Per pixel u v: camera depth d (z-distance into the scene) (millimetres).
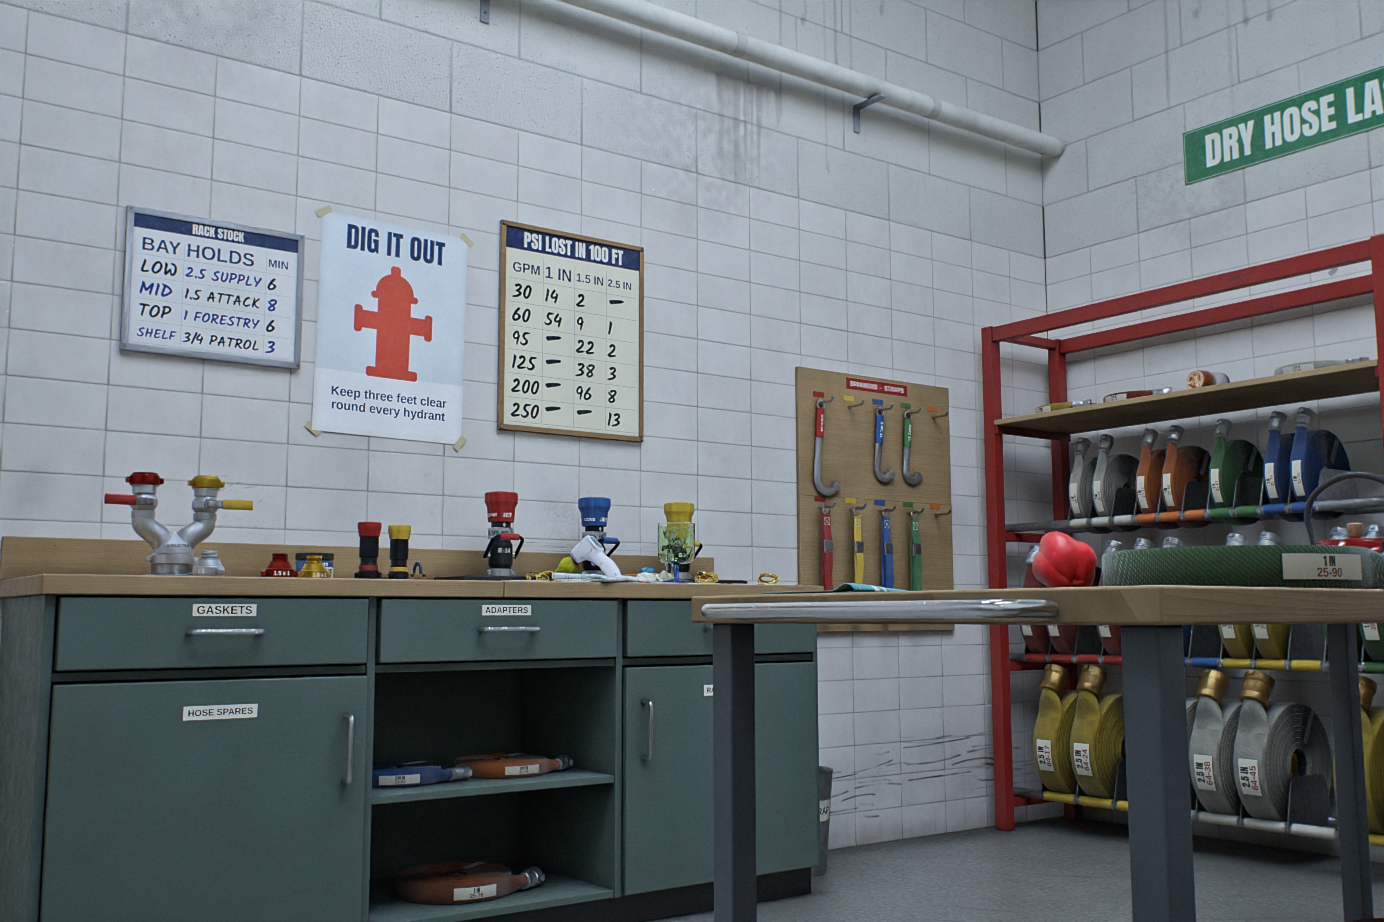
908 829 4537
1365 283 4153
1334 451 4059
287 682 2774
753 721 1652
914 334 4797
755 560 4249
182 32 3310
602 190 4031
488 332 3747
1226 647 4106
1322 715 4244
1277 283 4471
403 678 3466
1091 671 4501
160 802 2601
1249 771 3958
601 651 3244
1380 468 4144
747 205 4377
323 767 2802
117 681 3048
